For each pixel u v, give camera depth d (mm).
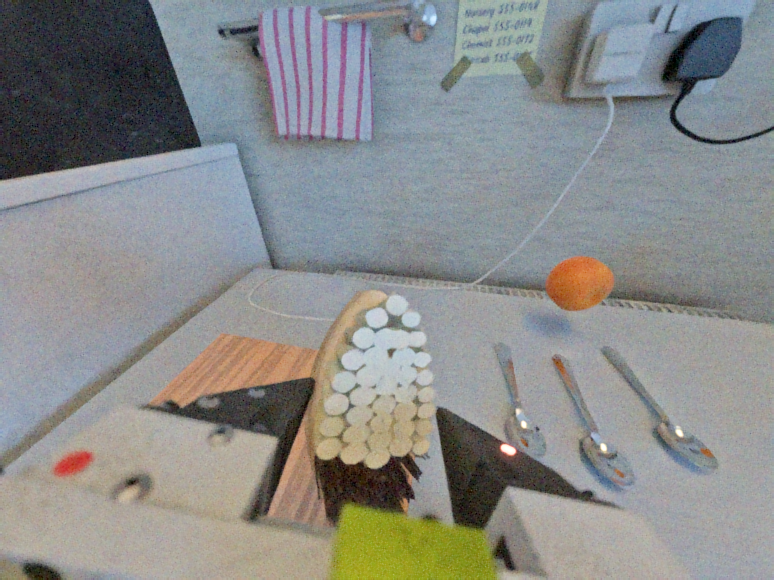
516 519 68
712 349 305
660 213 401
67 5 270
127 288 346
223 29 349
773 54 291
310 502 197
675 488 197
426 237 517
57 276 280
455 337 336
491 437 113
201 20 409
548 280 296
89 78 294
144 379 298
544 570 56
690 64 274
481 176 435
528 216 451
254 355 320
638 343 316
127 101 331
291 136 402
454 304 392
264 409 89
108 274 324
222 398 89
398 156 449
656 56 292
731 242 398
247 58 423
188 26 417
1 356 248
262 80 435
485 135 402
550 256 479
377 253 565
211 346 335
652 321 347
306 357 315
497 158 415
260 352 324
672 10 271
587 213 426
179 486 54
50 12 259
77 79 284
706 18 269
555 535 64
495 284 537
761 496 190
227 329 364
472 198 457
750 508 184
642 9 276
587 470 209
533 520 67
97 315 318
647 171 377
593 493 84
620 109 348
